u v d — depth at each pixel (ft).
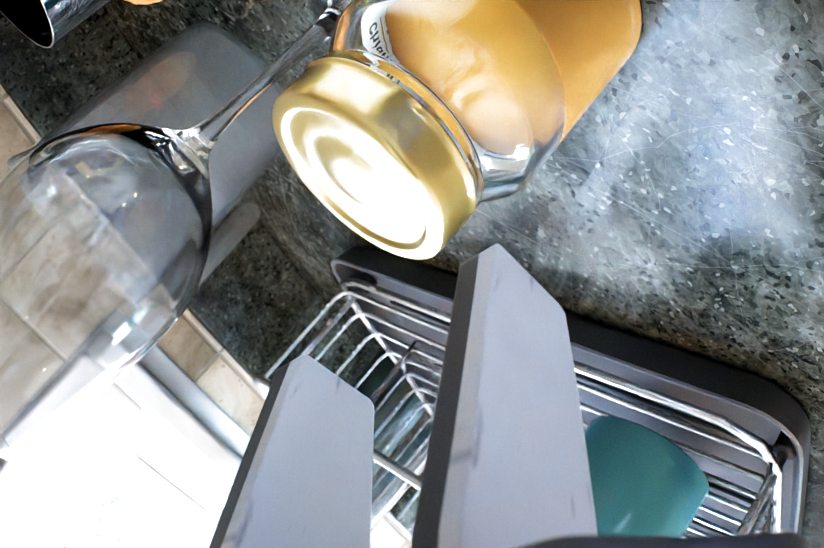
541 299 0.378
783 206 0.714
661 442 1.132
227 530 0.348
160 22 1.473
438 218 0.545
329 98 0.519
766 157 0.684
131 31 1.632
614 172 0.883
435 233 0.563
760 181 0.715
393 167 0.535
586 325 1.185
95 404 1.859
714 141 0.723
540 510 0.281
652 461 1.117
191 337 2.056
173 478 2.380
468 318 0.331
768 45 0.579
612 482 1.113
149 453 2.297
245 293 2.109
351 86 0.523
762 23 0.566
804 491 1.039
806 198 0.680
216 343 2.118
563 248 1.103
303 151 0.624
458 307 0.345
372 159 0.550
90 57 1.637
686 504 1.109
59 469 1.812
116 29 1.663
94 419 1.865
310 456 0.406
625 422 1.181
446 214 0.549
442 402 0.298
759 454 0.960
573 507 0.303
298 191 1.692
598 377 1.131
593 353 1.133
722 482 1.115
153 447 2.304
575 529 0.296
